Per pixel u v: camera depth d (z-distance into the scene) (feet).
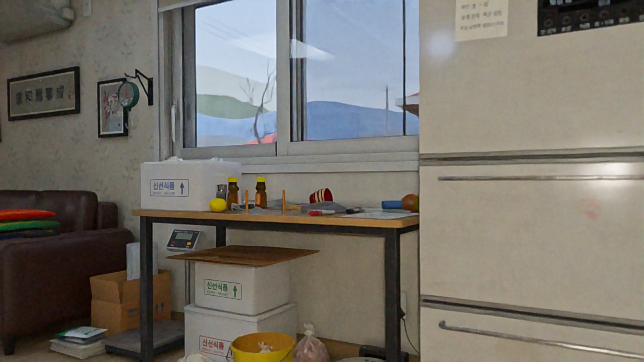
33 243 8.295
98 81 10.778
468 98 4.495
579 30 4.042
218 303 7.433
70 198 9.901
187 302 9.079
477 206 4.461
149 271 7.300
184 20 9.810
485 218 4.427
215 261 7.088
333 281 7.874
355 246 7.672
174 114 9.780
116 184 10.509
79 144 11.132
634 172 3.863
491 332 4.272
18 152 12.353
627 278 3.892
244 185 8.770
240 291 7.208
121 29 10.385
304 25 8.822
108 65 10.606
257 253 7.546
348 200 7.727
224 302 7.371
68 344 8.070
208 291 7.538
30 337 9.032
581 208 4.046
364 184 7.586
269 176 8.493
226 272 7.346
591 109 4.006
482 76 4.431
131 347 7.734
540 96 4.194
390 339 5.318
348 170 7.683
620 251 3.914
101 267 9.359
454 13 4.554
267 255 7.341
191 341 7.610
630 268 3.882
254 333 6.931
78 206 9.749
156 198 7.115
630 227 3.879
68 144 11.334
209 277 7.525
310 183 8.077
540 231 4.201
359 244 7.637
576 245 4.067
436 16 4.638
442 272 4.627
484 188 4.429
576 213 4.065
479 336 4.463
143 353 7.281
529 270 4.247
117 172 10.490
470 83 4.485
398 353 5.326
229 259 7.006
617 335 3.930
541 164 4.195
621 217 3.908
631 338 3.883
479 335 4.463
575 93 4.062
